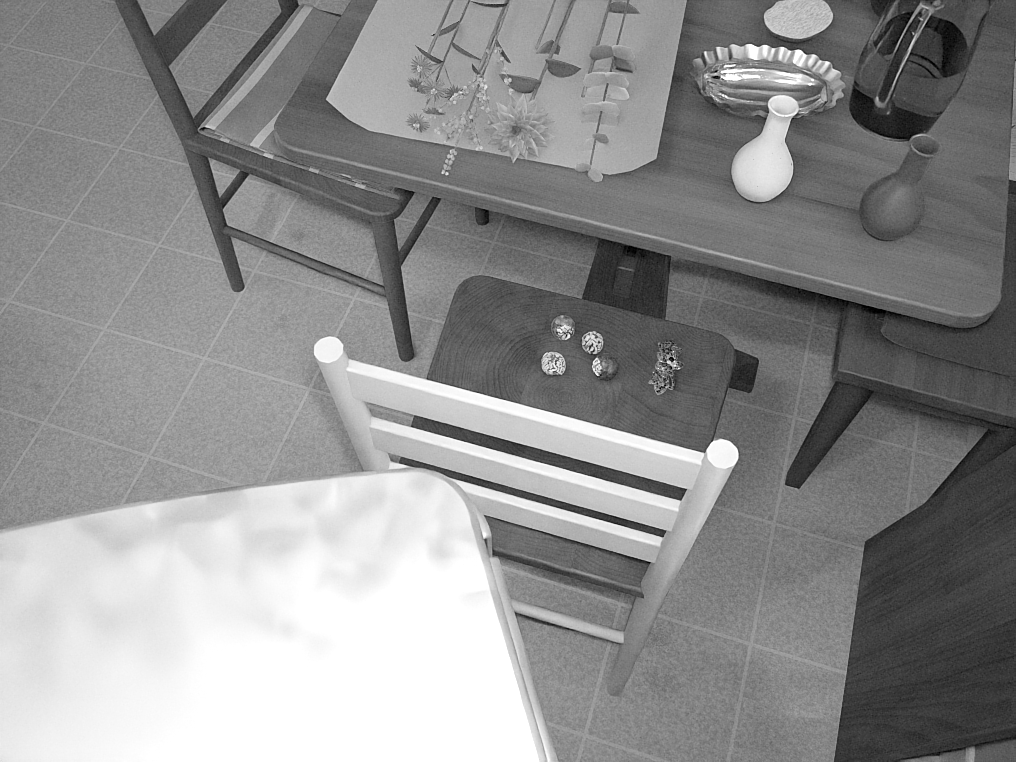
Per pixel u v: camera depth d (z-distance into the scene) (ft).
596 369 4.233
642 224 3.505
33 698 1.924
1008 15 4.125
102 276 6.439
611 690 4.952
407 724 1.901
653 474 2.686
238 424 5.854
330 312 6.286
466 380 4.303
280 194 6.817
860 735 4.648
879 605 4.961
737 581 5.343
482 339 4.416
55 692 1.930
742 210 3.541
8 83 7.417
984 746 4.468
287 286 6.396
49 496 5.602
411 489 2.166
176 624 2.004
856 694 4.851
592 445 2.647
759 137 3.374
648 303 5.556
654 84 3.791
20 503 5.579
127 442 5.788
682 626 5.211
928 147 3.173
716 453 2.475
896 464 5.719
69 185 6.863
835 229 3.496
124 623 2.005
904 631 4.593
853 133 3.749
